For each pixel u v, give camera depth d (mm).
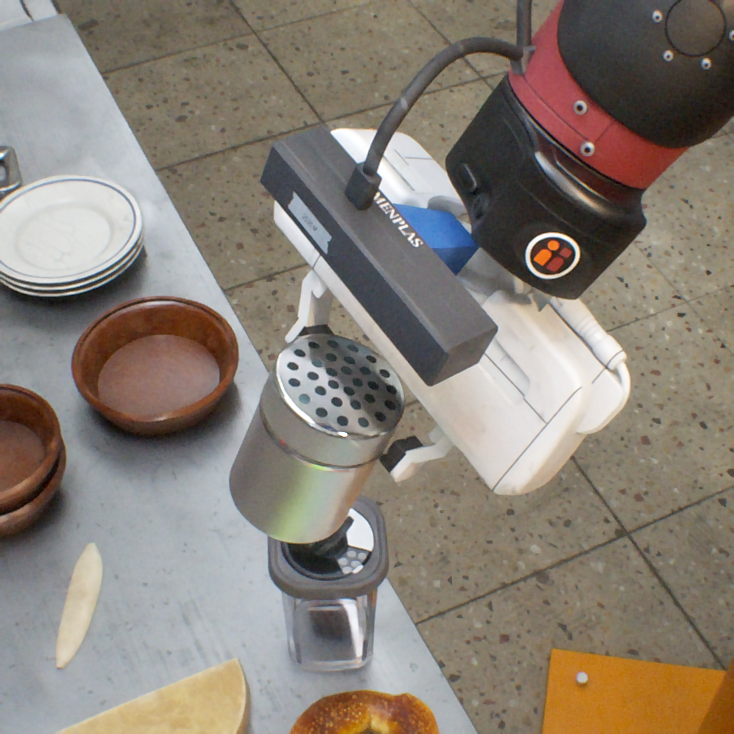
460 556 2039
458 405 614
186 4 3140
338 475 649
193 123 2803
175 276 1173
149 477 1018
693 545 2049
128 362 1093
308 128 2788
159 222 1224
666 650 1917
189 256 1191
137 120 2813
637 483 2135
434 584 2004
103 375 1083
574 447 610
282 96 2869
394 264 527
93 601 936
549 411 584
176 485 1012
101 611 933
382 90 2884
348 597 813
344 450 634
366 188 530
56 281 1118
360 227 534
